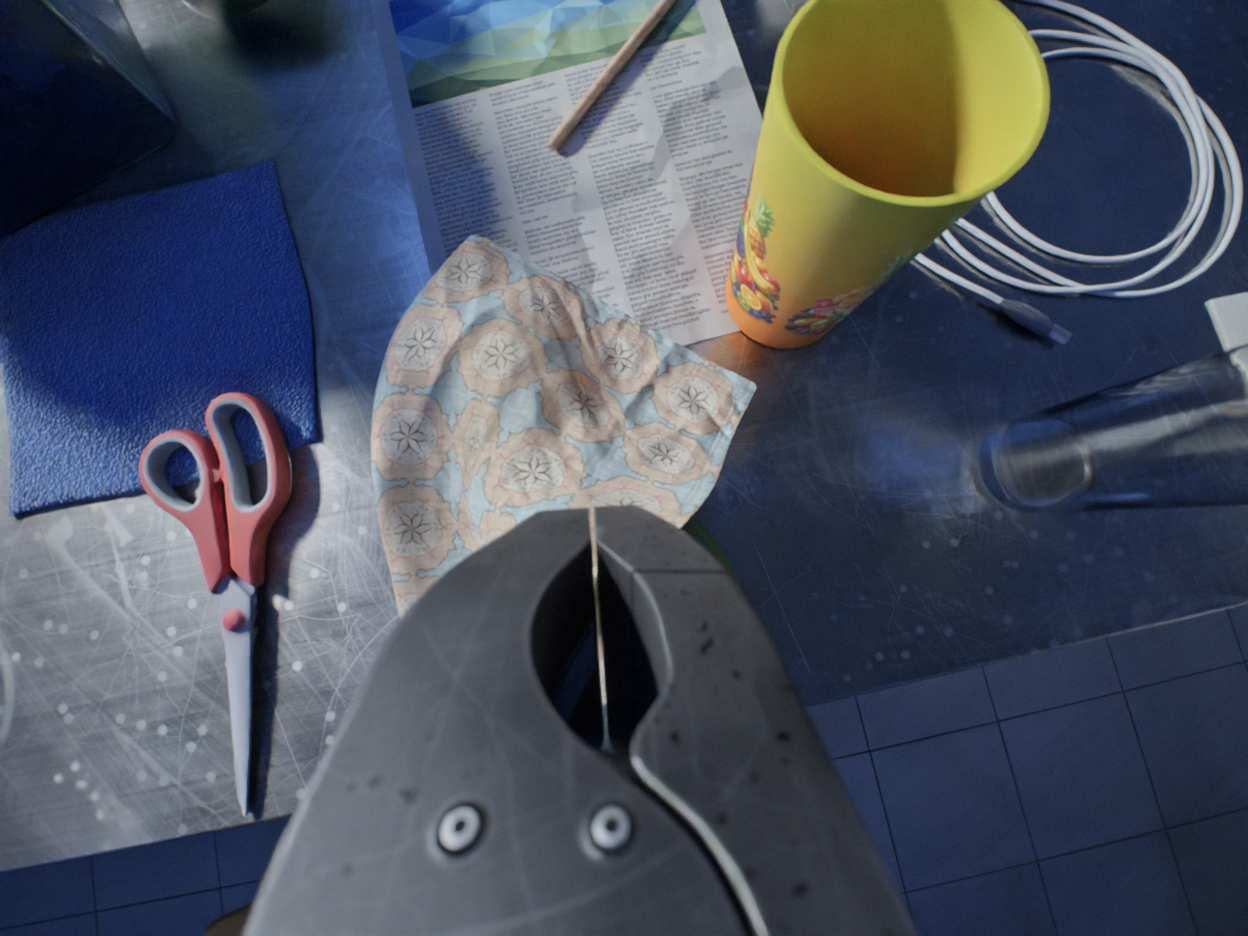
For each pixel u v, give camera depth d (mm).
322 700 240
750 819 50
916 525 244
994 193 268
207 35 294
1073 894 1014
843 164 209
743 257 209
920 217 138
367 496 253
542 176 274
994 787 1047
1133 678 1069
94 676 244
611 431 222
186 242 274
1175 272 259
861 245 154
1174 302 257
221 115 286
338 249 272
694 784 54
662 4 280
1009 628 237
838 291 187
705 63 282
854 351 257
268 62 290
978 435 250
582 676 112
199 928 1046
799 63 159
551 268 267
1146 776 1042
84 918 1053
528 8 290
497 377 218
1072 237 263
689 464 217
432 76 285
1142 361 253
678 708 62
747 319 243
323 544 250
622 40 285
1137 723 1056
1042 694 1070
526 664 69
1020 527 243
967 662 235
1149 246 261
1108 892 1013
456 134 279
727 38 284
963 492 246
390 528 236
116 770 237
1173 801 1033
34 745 240
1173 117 271
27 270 273
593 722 126
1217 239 261
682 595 83
